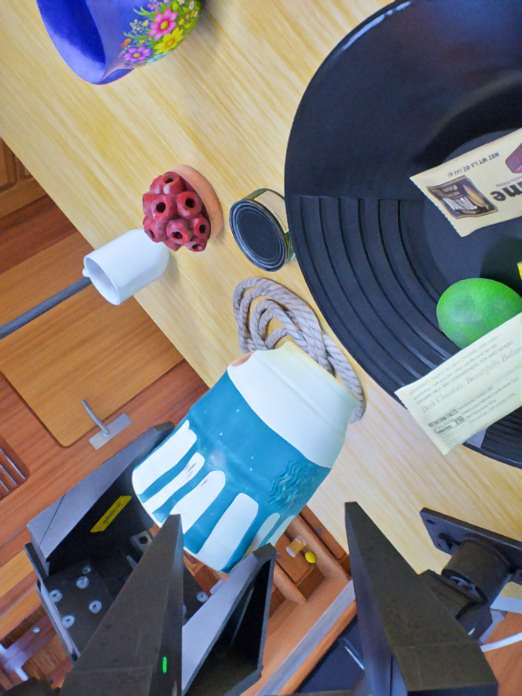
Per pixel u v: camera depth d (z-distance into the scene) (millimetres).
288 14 433
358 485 846
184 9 453
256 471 240
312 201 461
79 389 1694
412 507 763
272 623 3622
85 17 488
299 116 397
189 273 833
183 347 1040
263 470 240
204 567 3961
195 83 562
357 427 742
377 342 516
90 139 807
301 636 3195
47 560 289
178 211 646
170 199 638
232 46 495
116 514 304
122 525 316
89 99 739
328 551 3372
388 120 384
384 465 750
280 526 257
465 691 145
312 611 3367
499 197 363
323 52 430
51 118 861
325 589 3501
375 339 516
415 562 862
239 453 240
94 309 1779
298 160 431
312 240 489
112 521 307
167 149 674
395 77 349
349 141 408
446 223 438
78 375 1704
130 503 307
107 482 287
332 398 252
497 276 433
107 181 850
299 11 424
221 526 240
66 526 288
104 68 478
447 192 390
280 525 255
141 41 444
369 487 823
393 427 677
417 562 857
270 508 245
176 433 265
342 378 673
